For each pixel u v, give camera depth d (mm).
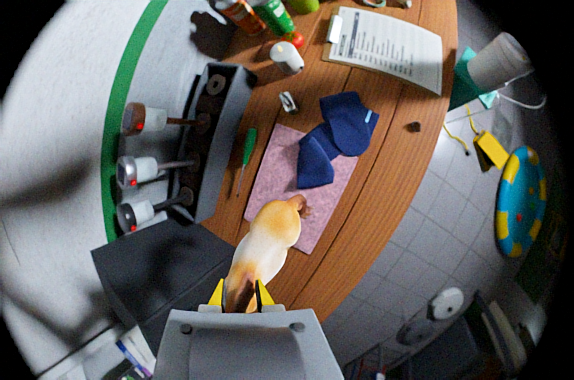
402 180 368
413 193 364
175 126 469
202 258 497
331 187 436
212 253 532
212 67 394
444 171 927
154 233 493
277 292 586
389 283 1276
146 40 223
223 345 52
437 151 917
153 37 231
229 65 359
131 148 367
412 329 1181
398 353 1352
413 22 213
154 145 434
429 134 312
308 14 319
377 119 353
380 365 1140
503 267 724
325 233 475
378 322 1390
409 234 1138
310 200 463
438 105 279
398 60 282
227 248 580
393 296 1283
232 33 412
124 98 275
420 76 273
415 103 305
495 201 736
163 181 531
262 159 490
